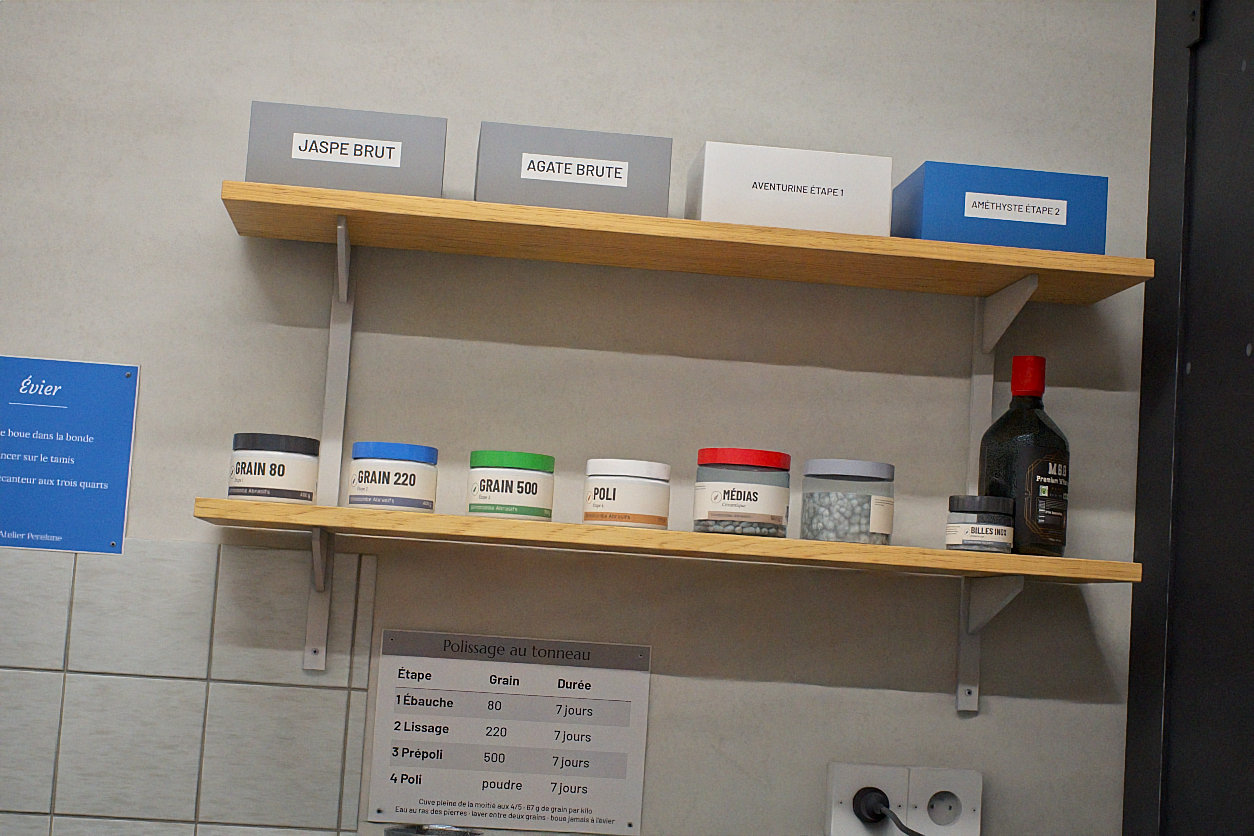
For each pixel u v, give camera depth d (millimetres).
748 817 2256
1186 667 2118
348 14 2289
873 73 2348
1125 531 2332
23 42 2247
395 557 2240
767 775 2263
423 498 2070
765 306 2310
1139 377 2350
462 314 2272
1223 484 2056
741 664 2271
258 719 2206
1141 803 2195
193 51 2266
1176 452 2180
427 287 2271
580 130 2104
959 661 2282
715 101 2325
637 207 2104
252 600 2216
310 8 2285
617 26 2321
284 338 2249
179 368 2234
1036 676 2305
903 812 2232
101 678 2192
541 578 2255
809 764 2269
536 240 2146
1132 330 2354
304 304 2254
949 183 2142
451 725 2226
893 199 2280
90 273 2232
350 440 2246
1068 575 2090
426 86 2291
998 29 2369
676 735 2256
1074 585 2320
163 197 2248
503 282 2280
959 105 2356
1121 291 2357
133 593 2203
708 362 2297
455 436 2259
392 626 2233
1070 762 2301
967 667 2282
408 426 2255
